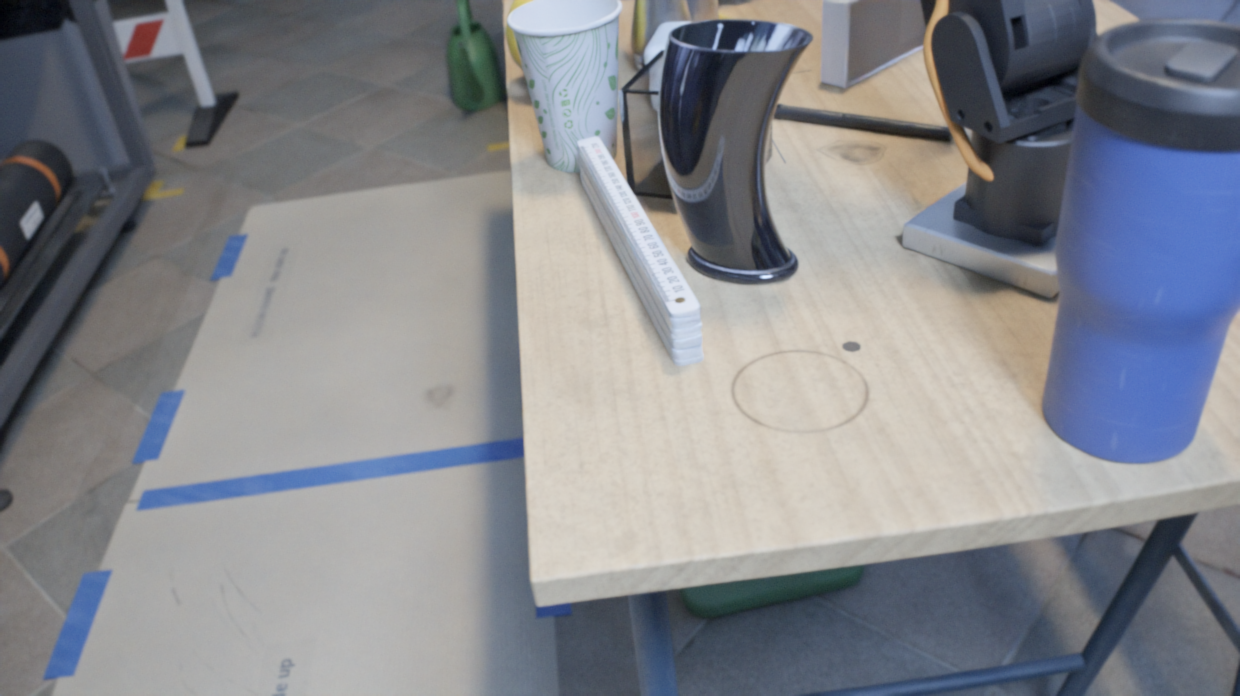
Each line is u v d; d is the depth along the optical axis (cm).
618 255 63.1
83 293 228.3
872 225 62.2
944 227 57.7
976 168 54.5
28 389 198.5
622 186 63.5
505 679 128.5
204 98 301.2
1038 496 42.5
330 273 220.5
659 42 78.1
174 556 154.4
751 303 57.0
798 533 42.6
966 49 51.5
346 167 266.7
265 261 228.8
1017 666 98.5
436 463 164.2
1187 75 35.7
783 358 52.5
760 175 56.1
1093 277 39.3
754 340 54.1
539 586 42.5
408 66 325.8
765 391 50.5
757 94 52.1
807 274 58.7
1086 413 43.1
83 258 211.8
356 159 270.2
